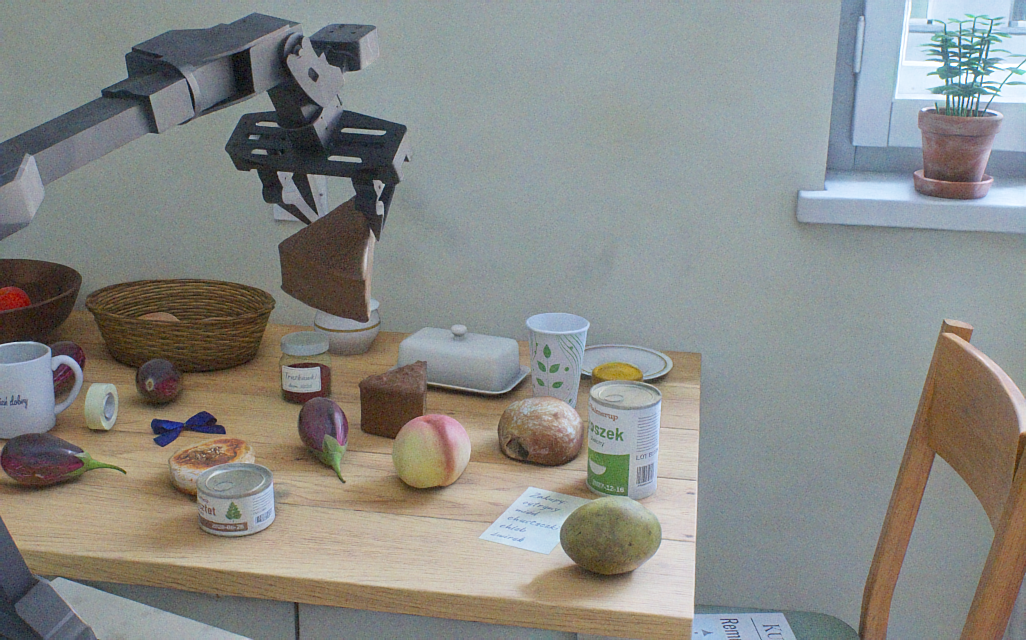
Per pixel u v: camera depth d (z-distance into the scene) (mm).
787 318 1743
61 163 735
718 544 1863
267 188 1014
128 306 1775
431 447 1291
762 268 1729
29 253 1932
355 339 1709
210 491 1207
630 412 1272
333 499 1298
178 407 1539
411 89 1746
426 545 1204
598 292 1782
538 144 1736
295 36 883
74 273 1810
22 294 1753
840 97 1797
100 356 1716
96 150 756
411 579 1141
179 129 1826
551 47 1693
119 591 1247
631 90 1690
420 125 1758
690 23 1651
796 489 1815
